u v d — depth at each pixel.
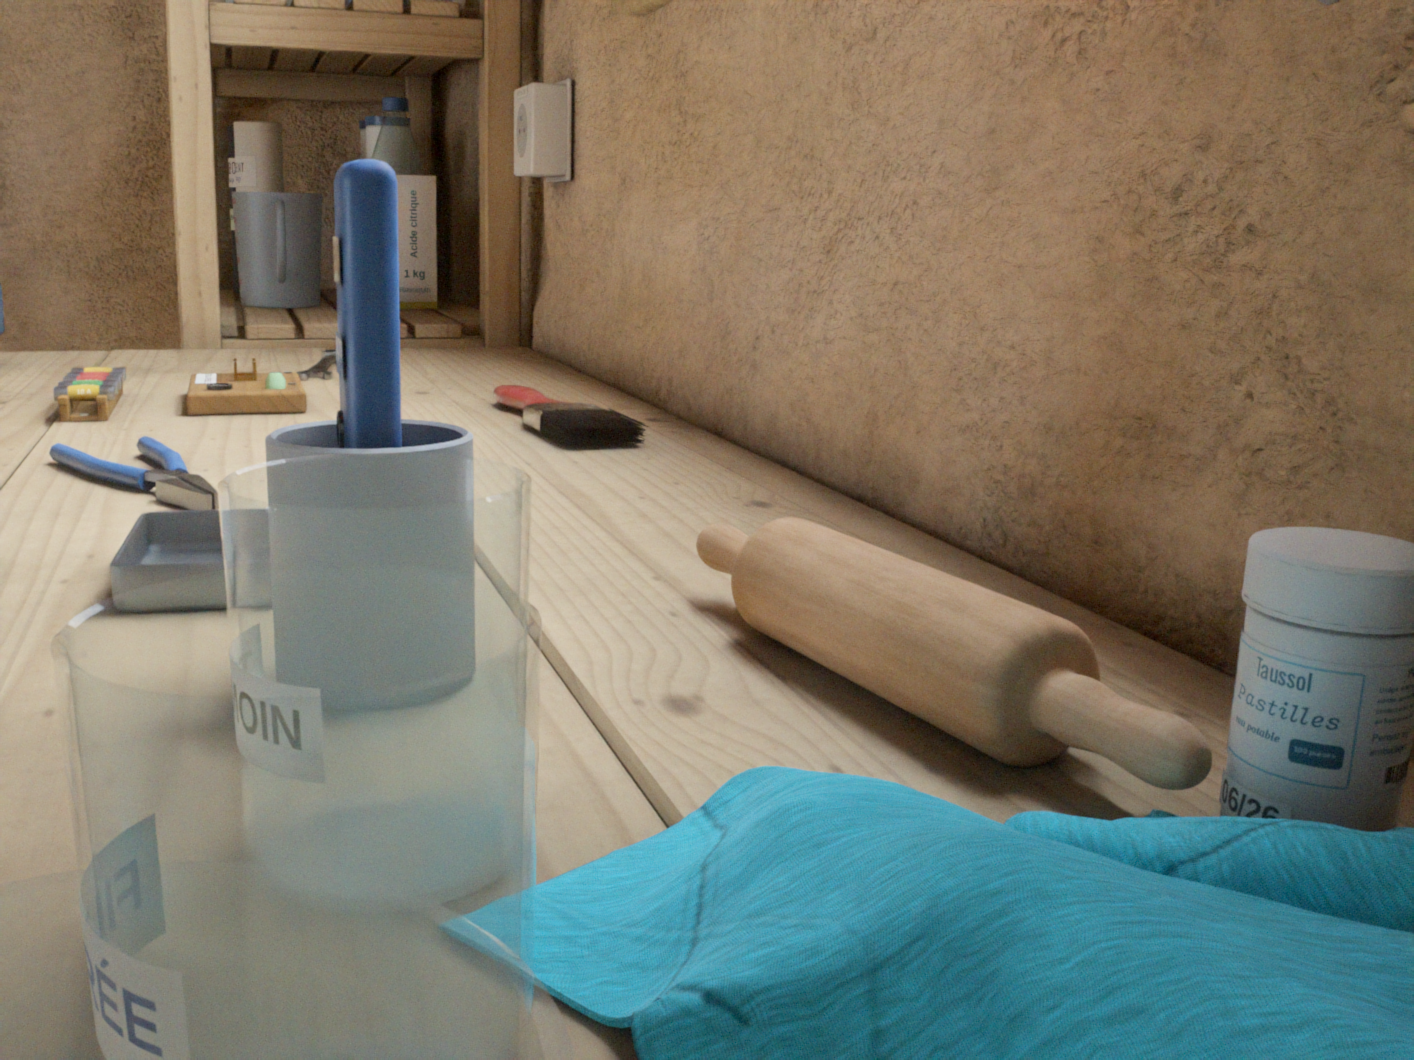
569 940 0.260
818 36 0.752
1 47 1.911
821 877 0.234
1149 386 0.512
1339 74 0.416
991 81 0.605
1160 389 0.506
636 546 0.590
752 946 0.221
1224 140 0.466
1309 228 0.432
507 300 1.486
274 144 1.795
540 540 0.596
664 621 0.482
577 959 0.254
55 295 2.008
